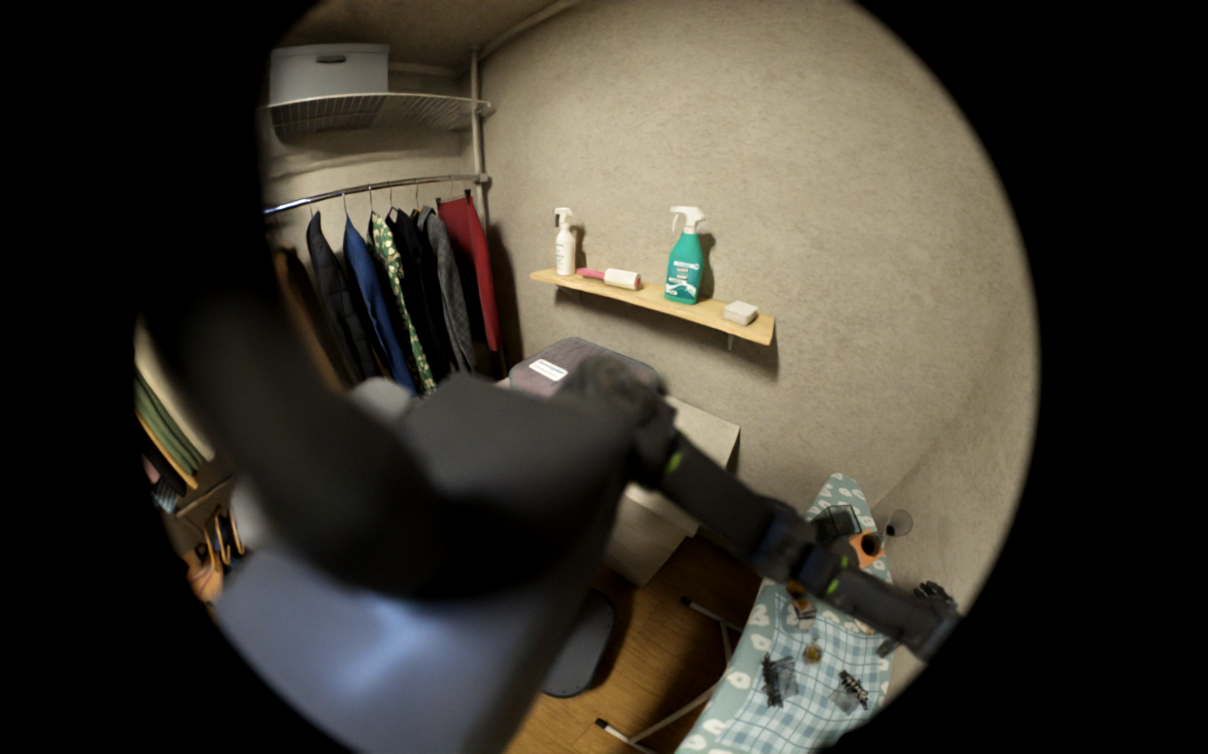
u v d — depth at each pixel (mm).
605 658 752
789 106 365
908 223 312
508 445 156
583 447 156
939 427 378
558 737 454
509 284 1333
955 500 242
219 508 519
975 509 172
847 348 529
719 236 641
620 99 592
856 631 230
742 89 405
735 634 774
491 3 414
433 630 68
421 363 960
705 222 647
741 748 126
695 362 866
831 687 161
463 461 143
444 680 52
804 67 284
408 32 447
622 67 527
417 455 83
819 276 516
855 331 500
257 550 66
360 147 740
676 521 573
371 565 52
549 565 98
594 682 663
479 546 103
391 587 59
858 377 530
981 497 167
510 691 54
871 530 401
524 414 179
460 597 82
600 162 742
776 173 472
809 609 263
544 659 88
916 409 425
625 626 871
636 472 250
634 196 736
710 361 828
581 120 697
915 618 92
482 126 948
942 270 287
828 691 157
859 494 494
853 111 276
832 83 268
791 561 221
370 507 54
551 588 90
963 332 283
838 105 291
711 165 560
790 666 220
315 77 308
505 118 857
